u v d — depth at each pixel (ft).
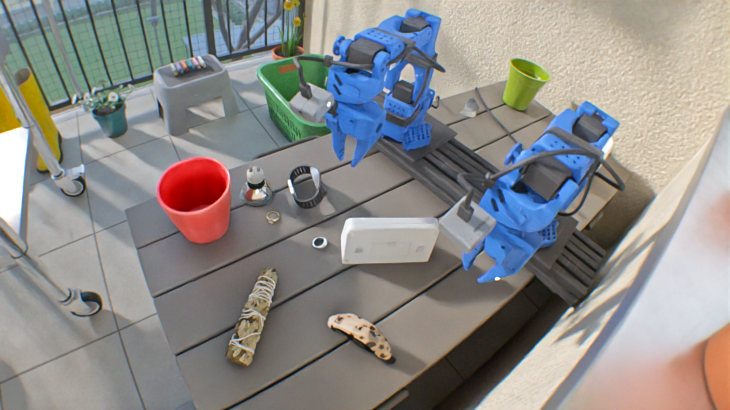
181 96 4.586
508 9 3.096
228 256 1.682
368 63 1.228
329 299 1.603
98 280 3.271
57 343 2.757
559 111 3.081
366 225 1.603
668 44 2.073
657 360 0.412
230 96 5.109
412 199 2.083
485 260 1.849
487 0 3.240
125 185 4.159
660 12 2.032
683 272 0.531
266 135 5.101
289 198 1.975
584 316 1.313
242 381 1.304
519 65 2.927
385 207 2.017
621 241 2.334
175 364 2.877
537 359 1.353
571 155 0.932
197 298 1.513
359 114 1.370
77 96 4.699
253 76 6.150
